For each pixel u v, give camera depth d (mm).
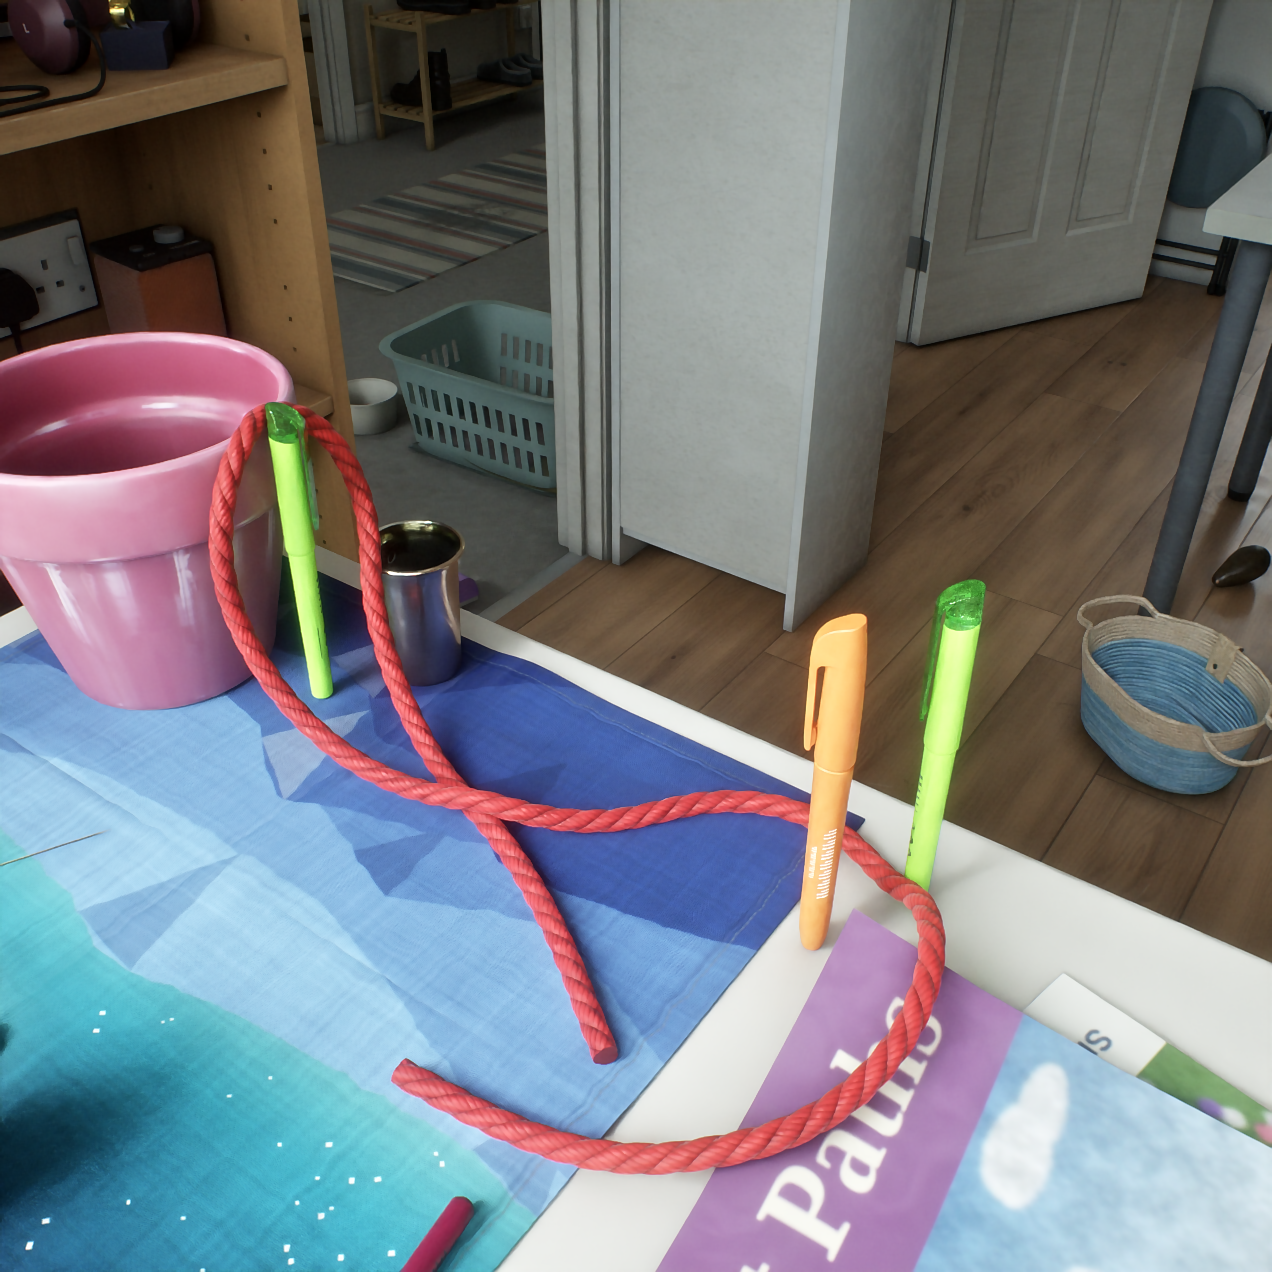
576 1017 428
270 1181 379
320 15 4525
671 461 2202
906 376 3106
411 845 493
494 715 555
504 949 452
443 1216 362
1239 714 1935
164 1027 424
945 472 2707
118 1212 371
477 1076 409
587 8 1877
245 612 506
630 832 500
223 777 524
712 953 451
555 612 2268
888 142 1884
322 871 481
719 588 2336
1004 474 2701
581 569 2385
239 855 487
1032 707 2059
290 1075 409
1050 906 472
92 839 494
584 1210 374
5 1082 406
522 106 5268
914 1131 384
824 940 458
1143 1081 406
